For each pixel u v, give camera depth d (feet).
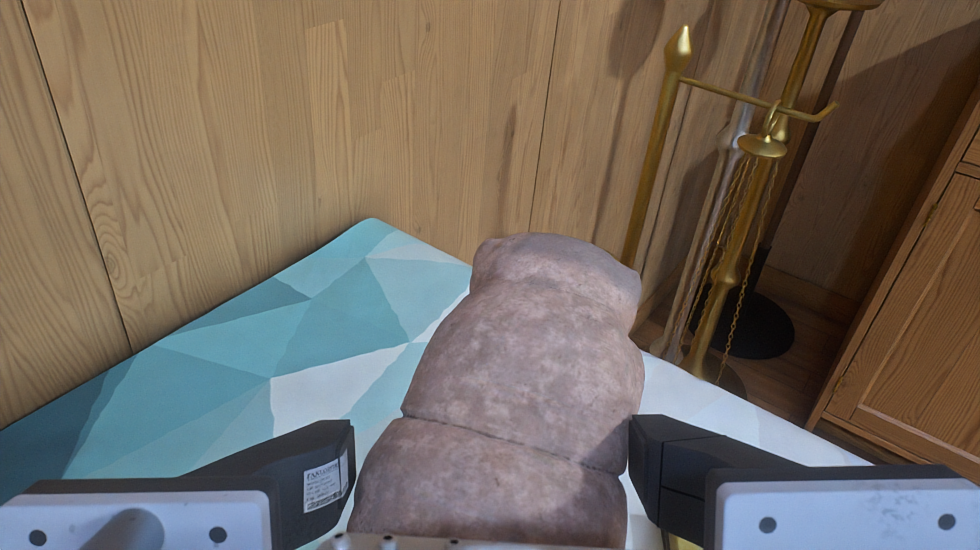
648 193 2.653
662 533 1.400
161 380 1.650
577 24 3.003
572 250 0.686
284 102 1.838
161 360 1.701
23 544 0.366
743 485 0.373
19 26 1.257
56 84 1.349
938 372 4.606
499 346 0.606
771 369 5.973
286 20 1.735
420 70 2.250
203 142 1.681
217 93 1.657
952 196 4.057
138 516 0.356
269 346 1.768
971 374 4.486
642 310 6.120
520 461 0.548
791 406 5.638
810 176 6.153
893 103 5.512
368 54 2.023
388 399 1.658
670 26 3.924
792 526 0.367
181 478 0.393
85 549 0.323
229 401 1.615
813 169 6.110
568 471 0.555
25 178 1.374
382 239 2.171
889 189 5.819
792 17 5.656
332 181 2.120
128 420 1.548
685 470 0.523
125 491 0.378
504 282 0.664
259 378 1.676
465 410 0.585
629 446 0.611
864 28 5.394
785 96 4.190
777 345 6.165
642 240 5.272
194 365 1.695
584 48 3.152
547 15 2.766
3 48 1.250
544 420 0.576
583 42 3.120
